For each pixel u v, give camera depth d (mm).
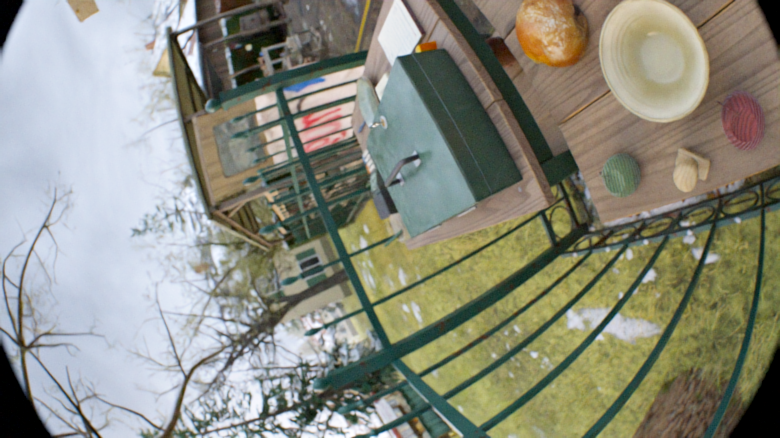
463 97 419
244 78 6678
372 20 2519
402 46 539
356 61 1180
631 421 1087
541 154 433
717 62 132
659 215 846
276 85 1085
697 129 183
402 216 652
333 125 1953
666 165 235
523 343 667
